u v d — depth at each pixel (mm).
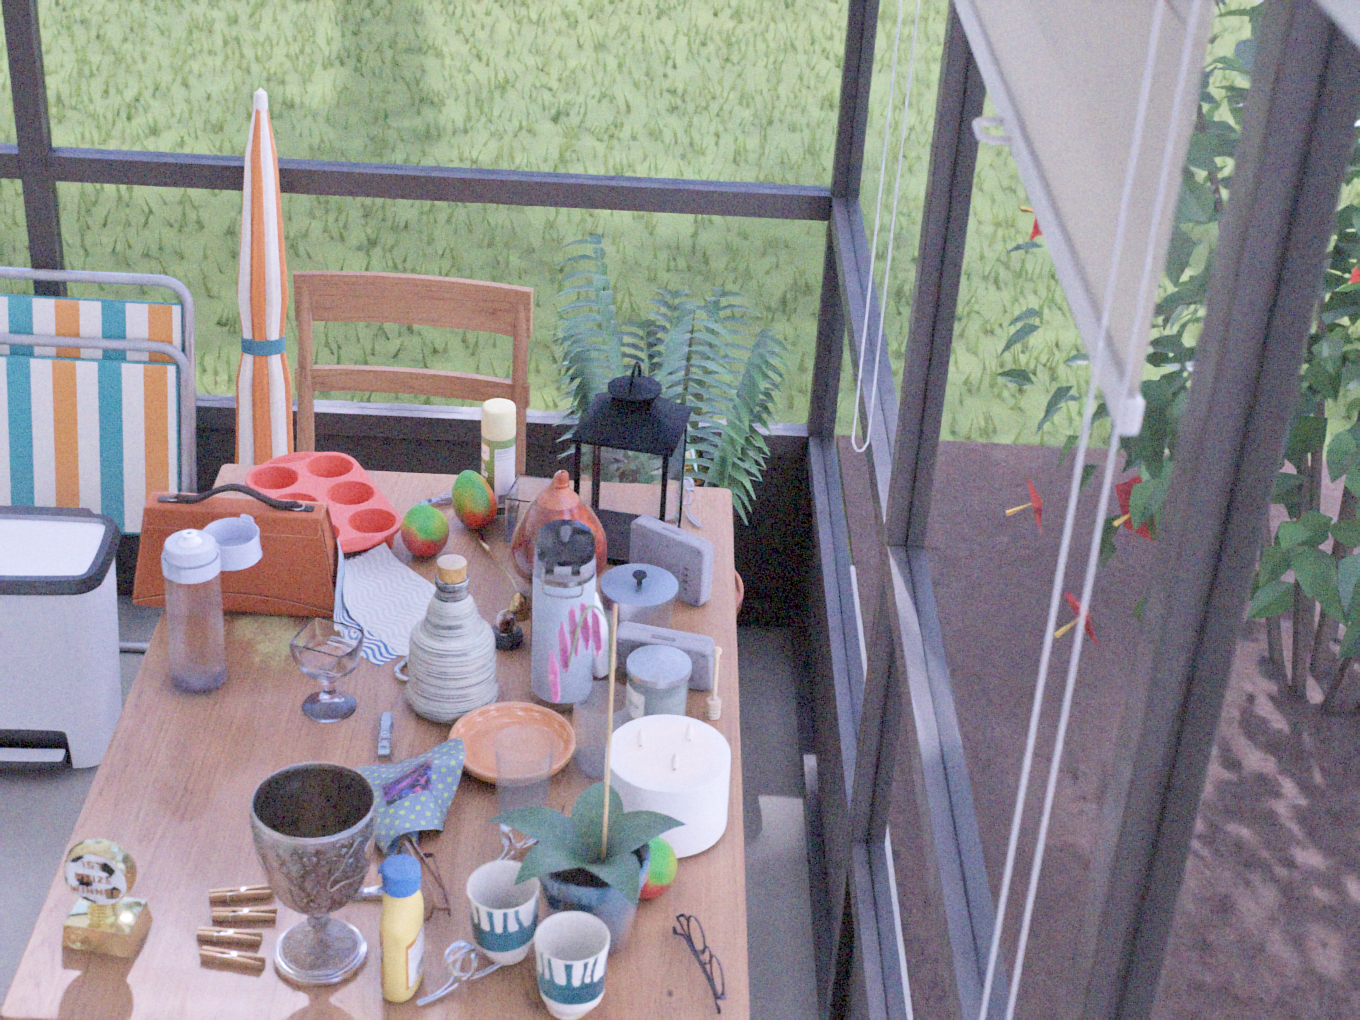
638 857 2289
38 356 3812
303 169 3702
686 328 3725
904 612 2532
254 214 3661
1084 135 1494
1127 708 1356
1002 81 1837
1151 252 1234
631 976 2265
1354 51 1091
